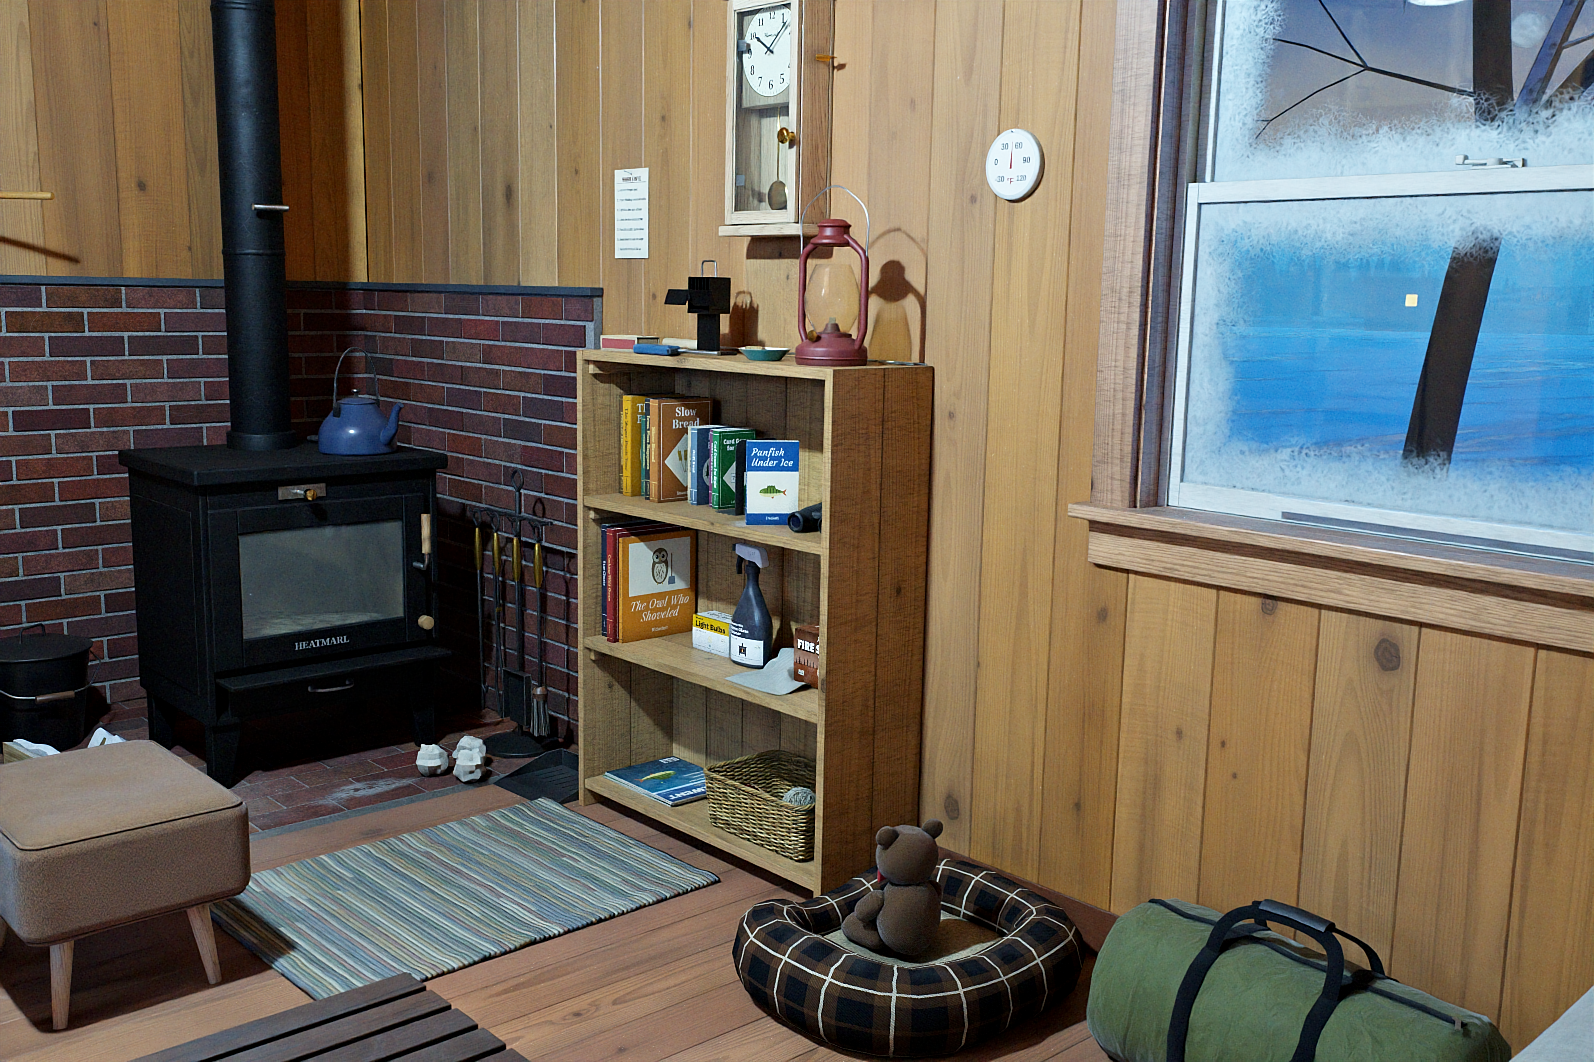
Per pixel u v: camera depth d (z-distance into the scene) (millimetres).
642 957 2810
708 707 3646
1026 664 2901
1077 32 2672
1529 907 2227
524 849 3315
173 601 3691
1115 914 2800
